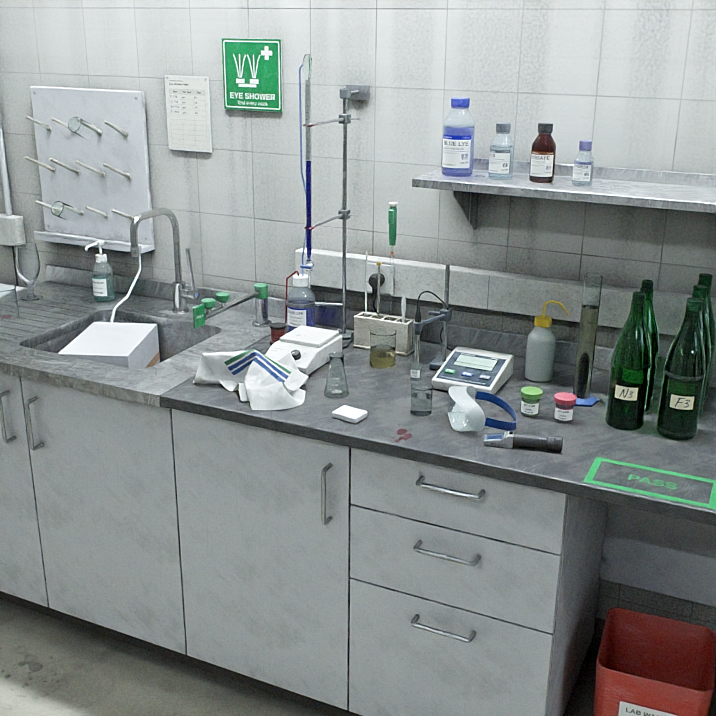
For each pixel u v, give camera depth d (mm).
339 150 2601
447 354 2541
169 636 2548
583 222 2366
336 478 2133
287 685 2407
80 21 2848
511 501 1951
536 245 2438
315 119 2604
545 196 2150
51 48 2927
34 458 2565
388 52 2452
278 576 2304
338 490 2141
